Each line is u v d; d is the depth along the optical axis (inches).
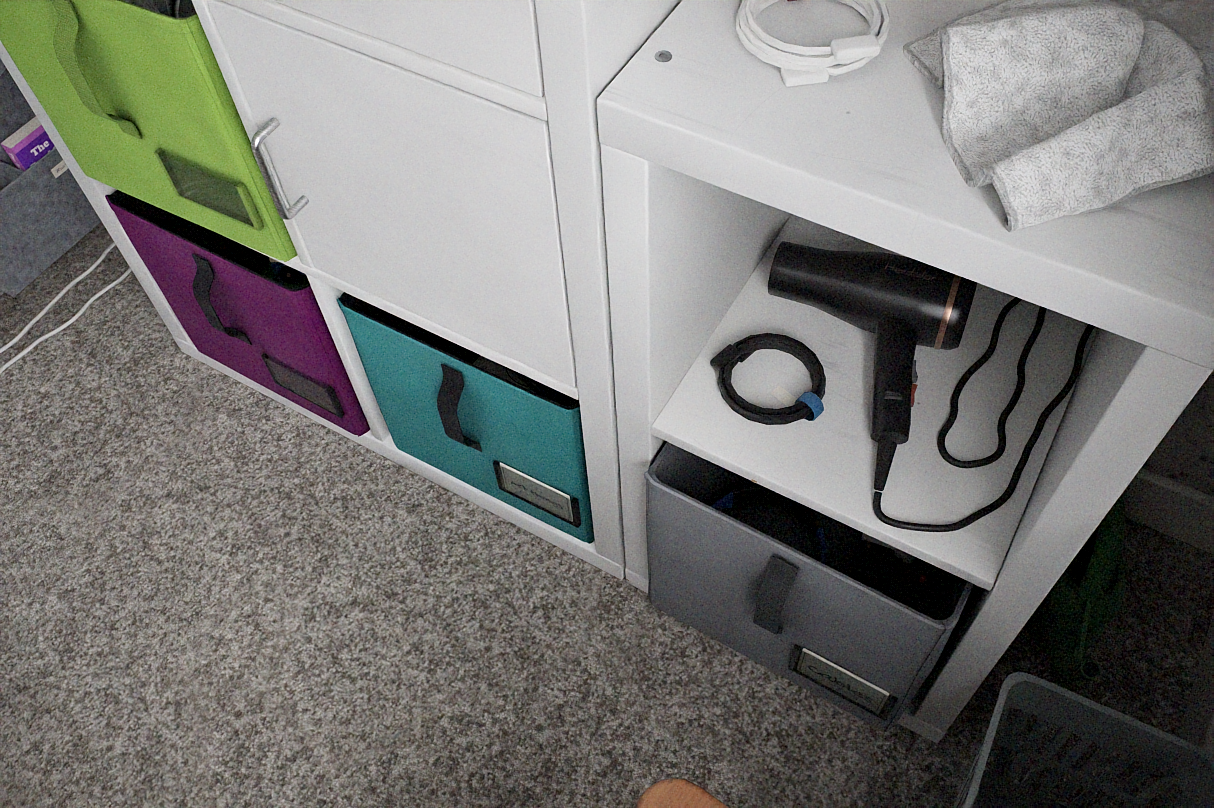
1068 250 23.93
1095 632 46.95
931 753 47.04
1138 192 24.53
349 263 42.25
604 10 26.42
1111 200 24.30
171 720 49.22
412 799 46.76
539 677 49.73
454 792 46.86
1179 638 49.61
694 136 26.69
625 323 34.87
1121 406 26.03
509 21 27.23
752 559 40.30
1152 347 24.14
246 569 53.55
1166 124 23.79
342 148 36.05
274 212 42.34
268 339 51.85
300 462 57.11
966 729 47.59
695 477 47.90
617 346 36.21
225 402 59.60
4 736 49.08
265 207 41.94
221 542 54.50
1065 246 24.00
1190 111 23.62
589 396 39.94
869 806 45.86
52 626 52.16
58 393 60.42
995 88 25.53
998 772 44.30
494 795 46.73
